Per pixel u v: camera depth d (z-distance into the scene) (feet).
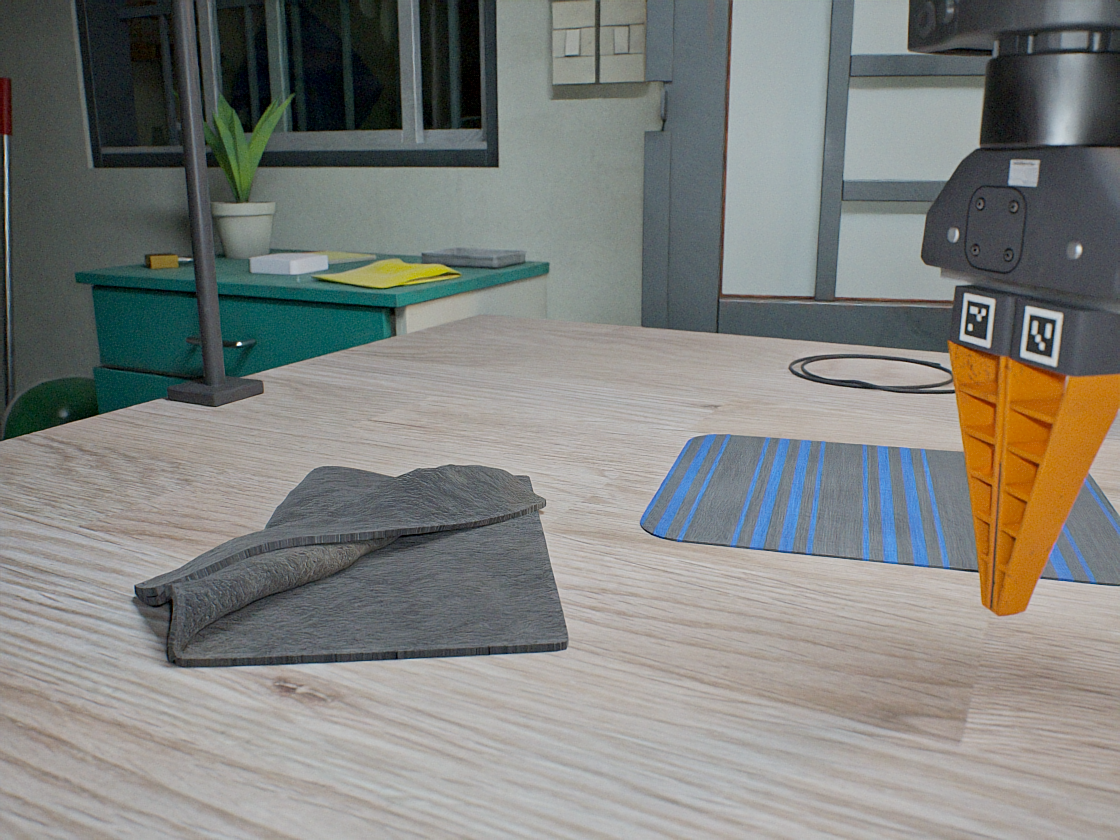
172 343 4.825
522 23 5.102
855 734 1.209
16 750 1.174
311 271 4.906
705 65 4.004
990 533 1.247
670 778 1.125
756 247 4.238
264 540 1.599
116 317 4.964
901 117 3.990
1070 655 1.395
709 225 4.164
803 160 4.109
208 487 2.117
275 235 6.168
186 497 2.055
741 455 2.318
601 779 1.124
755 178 4.166
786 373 3.206
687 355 3.495
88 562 1.725
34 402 6.389
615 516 1.945
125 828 1.038
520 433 2.524
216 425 2.604
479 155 5.432
